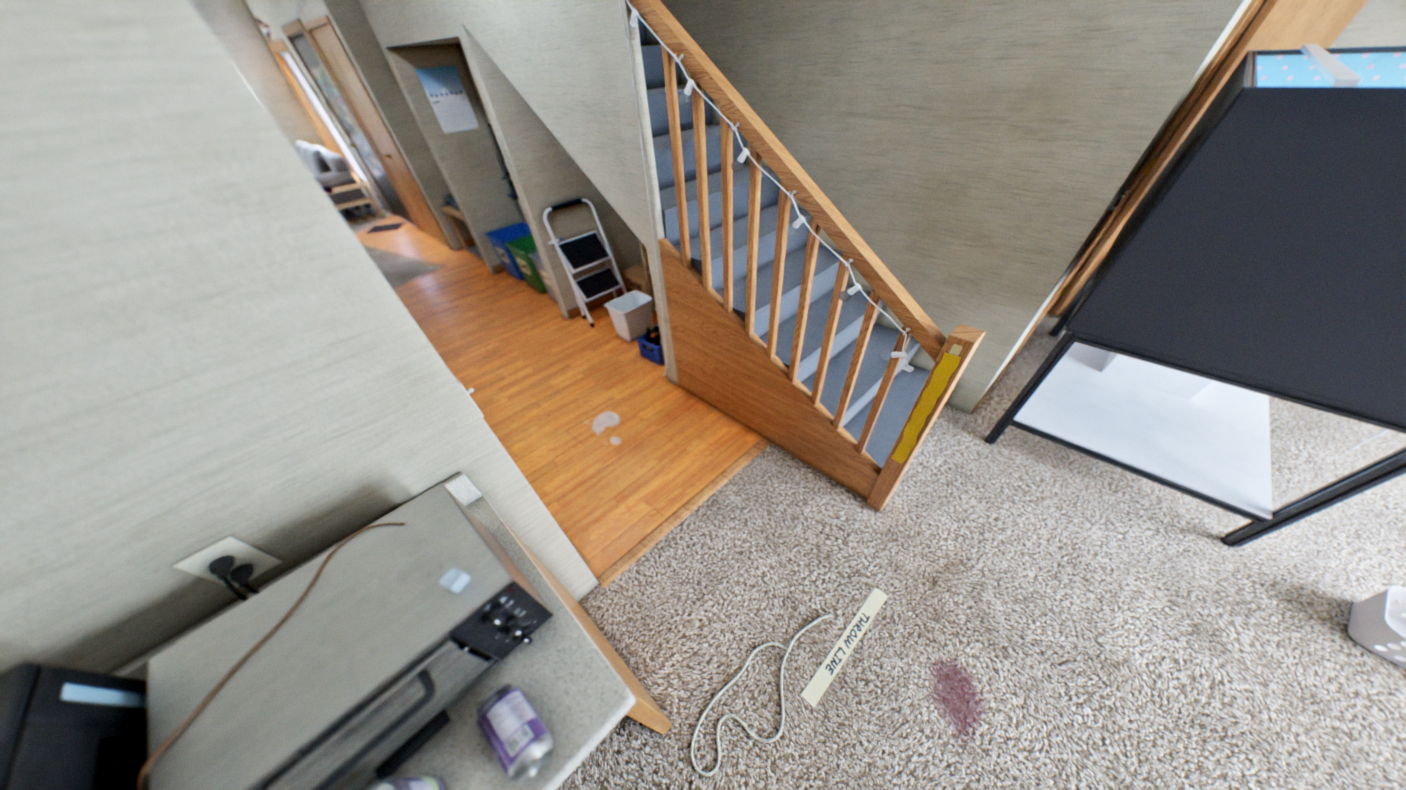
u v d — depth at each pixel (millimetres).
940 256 1882
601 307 3397
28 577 524
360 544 656
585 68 1569
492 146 3489
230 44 5102
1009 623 1455
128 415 515
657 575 1661
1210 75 1930
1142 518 1724
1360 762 1143
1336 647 1346
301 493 702
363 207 5785
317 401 651
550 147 2534
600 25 1403
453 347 3061
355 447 726
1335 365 1161
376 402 713
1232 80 1461
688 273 1842
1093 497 1812
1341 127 952
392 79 3559
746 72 2030
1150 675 1319
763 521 1817
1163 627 1418
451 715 645
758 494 1926
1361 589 1472
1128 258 1323
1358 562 1542
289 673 522
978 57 1428
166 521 594
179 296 495
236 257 512
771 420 2045
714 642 1464
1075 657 1367
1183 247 1228
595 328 3149
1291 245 1094
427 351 731
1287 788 1114
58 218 414
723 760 1224
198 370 539
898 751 1216
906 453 1488
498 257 3983
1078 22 1236
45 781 415
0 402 444
